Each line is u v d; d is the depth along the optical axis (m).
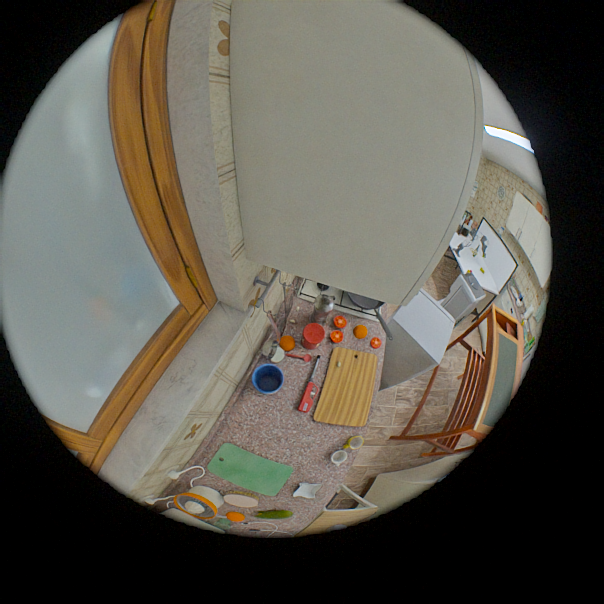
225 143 0.214
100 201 0.152
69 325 0.114
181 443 0.240
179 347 0.353
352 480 0.404
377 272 0.253
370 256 0.243
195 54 0.107
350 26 0.055
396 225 0.196
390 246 0.217
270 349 0.658
